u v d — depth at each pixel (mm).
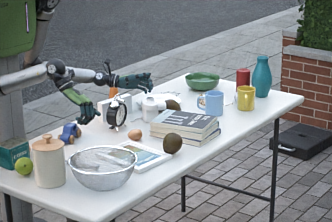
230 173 4258
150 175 2472
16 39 2831
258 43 7249
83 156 2441
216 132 2824
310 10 4922
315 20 4904
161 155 2603
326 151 4600
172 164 2563
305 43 5029
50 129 4894
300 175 4247
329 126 4958
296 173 4273
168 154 2605
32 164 2435
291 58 4951
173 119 2795
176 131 2752
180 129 2734
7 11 2758
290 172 4286
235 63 6527
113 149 2470
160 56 6715
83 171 2429
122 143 2698
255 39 7411
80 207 2236
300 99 3296
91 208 2232
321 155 4536
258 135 4842
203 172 4267
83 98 2449
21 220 3169
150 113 2937
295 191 4041
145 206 3840
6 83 2477
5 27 2772
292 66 4967
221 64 6486
